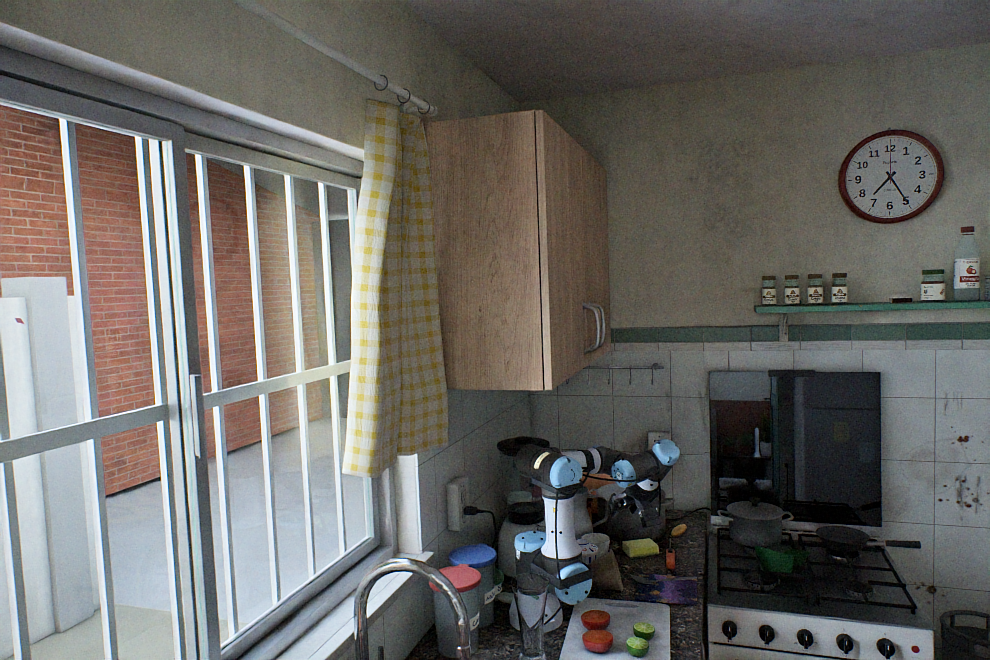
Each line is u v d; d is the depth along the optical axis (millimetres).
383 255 1307
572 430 2462
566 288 1680
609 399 2410
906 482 2133
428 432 1528
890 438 2137
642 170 2315
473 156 1532
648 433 2344
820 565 1942
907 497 2136
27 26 694
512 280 1527
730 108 2211
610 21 1702
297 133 1185
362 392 1328
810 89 2133
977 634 2010
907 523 2142
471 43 1818
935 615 2138
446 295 1580
